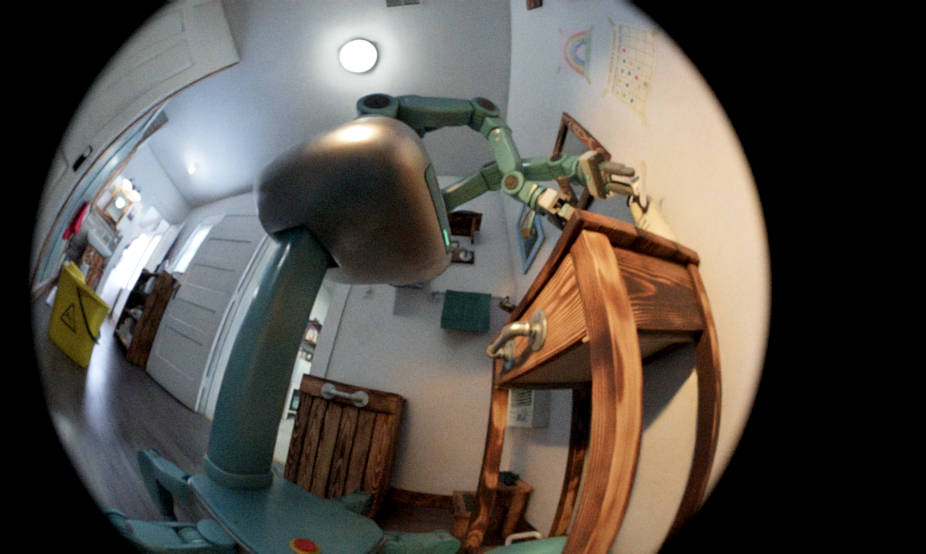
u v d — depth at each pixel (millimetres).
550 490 452
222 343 1472
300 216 482
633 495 138
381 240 522
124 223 1543
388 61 1159
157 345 1283
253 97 1386
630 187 256
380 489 677
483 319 1225
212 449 279
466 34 855
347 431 791
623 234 183
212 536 98
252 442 333
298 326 501
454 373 1182
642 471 156
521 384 500
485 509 359
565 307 237
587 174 338
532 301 356
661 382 209
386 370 1238
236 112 1504
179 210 2624
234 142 1848
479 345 1240
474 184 696
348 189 405
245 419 334
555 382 477
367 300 1478
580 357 280
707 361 88
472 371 1173
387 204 427
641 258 182
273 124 1698
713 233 92
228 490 233
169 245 2203
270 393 403
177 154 1844
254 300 443
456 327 1221
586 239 194
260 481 312
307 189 416
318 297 4474
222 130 1674
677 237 194
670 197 194
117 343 1125
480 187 701
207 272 1683
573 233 212
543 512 416
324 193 420
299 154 376
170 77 430
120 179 1223
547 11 267
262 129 1739
